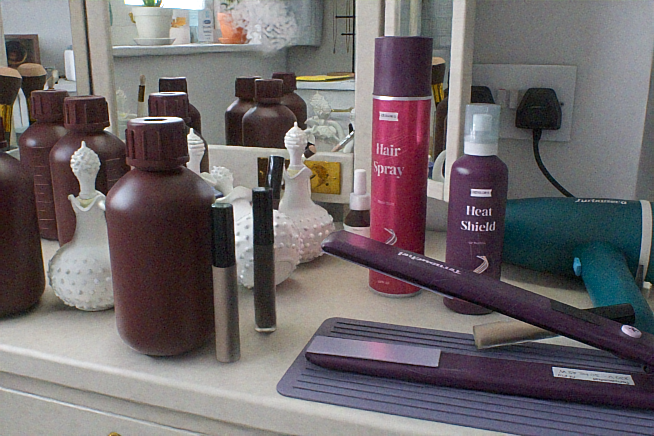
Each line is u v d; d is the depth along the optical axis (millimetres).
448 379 426
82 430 501
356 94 744
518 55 732
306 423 416
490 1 727
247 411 430
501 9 725
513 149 761
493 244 536
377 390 428
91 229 548
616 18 689
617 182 732
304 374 449
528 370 426
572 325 397
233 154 817
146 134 440
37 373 488
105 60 844
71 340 505
